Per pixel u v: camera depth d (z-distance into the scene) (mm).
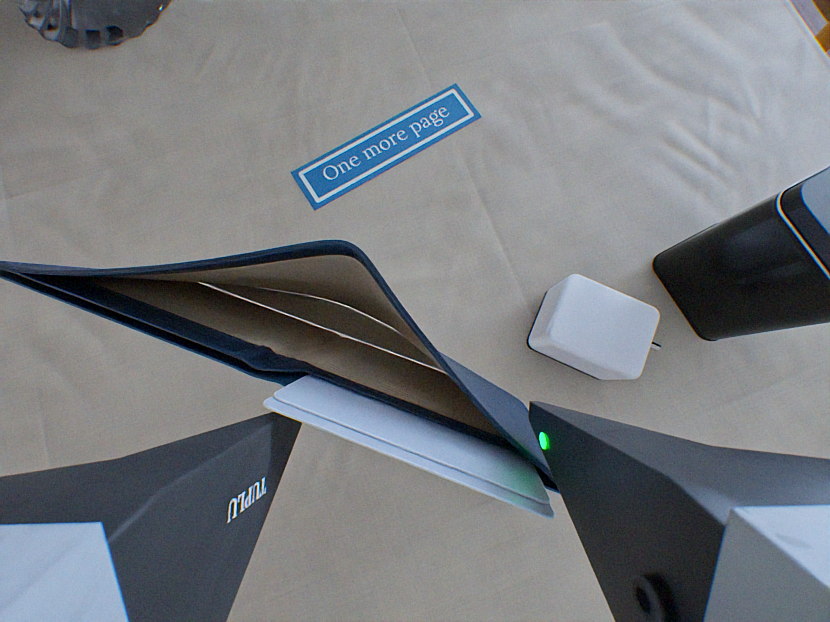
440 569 221
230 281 127
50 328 245
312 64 292
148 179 269
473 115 284
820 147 287
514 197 272
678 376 248
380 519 226
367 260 94
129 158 272
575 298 216
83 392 238
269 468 76
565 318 213
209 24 298
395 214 268
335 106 285
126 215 263
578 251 265
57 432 232
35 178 267
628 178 278
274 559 221
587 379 246
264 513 73
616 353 210
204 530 53
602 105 290
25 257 255
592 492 64
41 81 284
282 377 98
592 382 246
